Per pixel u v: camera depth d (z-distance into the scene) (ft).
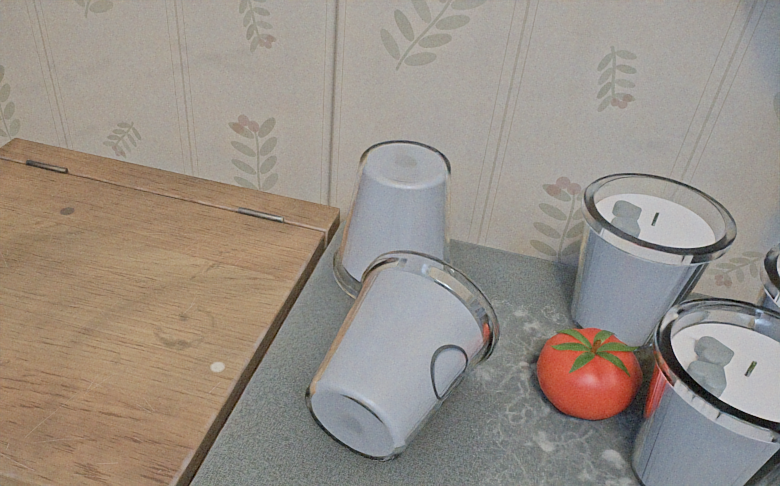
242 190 1.972
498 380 1.434
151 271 1.673
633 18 1.463
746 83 1.471
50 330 1.501
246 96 1.865
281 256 1.743
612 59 1.524
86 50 1.934
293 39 1.725
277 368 1.429
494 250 1.789
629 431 1.347
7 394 1.359
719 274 1.754
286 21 1.703
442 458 1.276
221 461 1.247
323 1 1.644
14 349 1.452
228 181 2.058
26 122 2.163
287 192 2.016
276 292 1.635
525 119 1.666
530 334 1.547
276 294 1.630
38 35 1.953
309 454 1.268
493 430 1.332
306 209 1.913
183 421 1.329
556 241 1.840
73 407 1.342
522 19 1.532
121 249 1.733
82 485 1.210
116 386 1.388
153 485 1.217
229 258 1.727
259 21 1.724
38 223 1.801
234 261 1.718
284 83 1.806
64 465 1.240
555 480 1.251
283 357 1.454
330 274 1.676
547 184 1.750
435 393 1.188
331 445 1.286
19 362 1.425
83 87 2.014
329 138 1.864
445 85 1.676
